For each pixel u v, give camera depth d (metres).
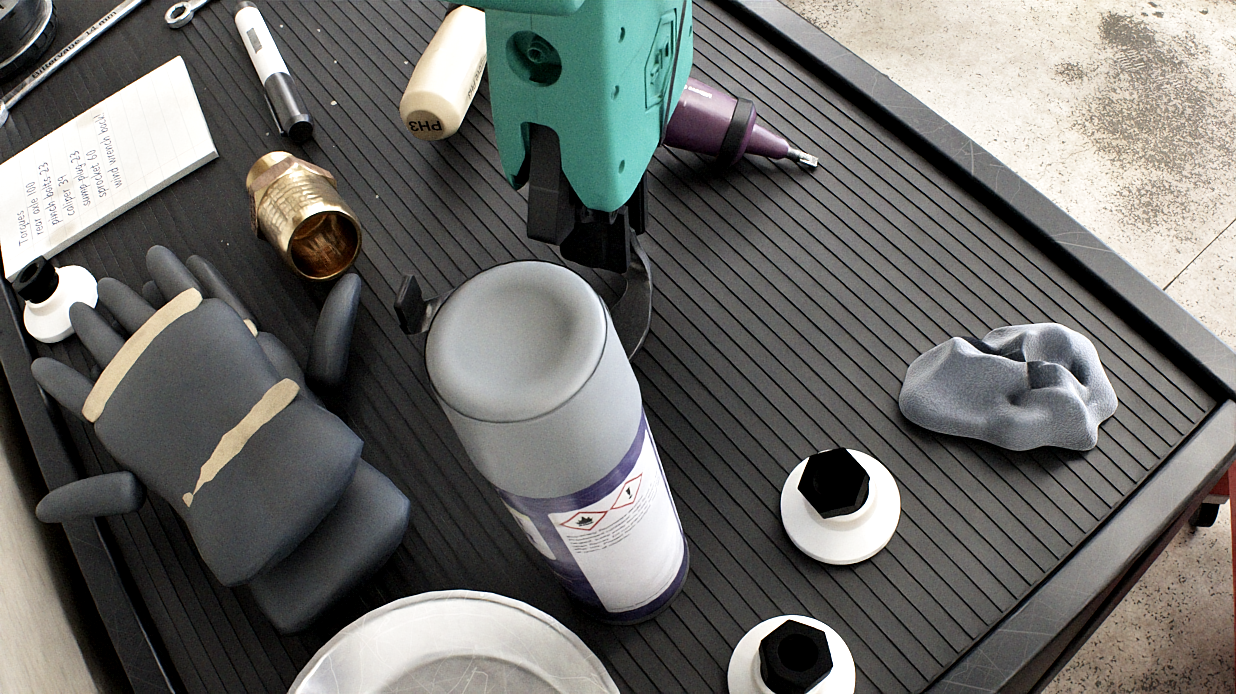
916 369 0.431
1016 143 1.564
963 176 0.484
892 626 0.393
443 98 0.514
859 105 0.523
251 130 0.588
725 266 0.486
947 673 0.373
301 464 0.397
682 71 0.420
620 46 0.338
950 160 0.487
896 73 1.671
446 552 0.438
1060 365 0.407
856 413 0.439
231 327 0.453
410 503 0.452
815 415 0.441
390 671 0.407
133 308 0.483
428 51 0.538
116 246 0.561
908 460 0.424
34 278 0.512
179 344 0.450
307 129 0.567
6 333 0.533
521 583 0.426
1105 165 1.518
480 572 0.430
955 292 0.459
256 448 0.407
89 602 0.564
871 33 1.724
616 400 0.282
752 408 0.448
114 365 0.461
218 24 0.648
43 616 0.493
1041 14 1.693
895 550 0.407
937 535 0.407
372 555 0.416
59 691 0.455
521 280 0.280
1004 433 0.406
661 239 0.499
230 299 0.499
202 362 0.439
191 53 0.637
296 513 0.391
